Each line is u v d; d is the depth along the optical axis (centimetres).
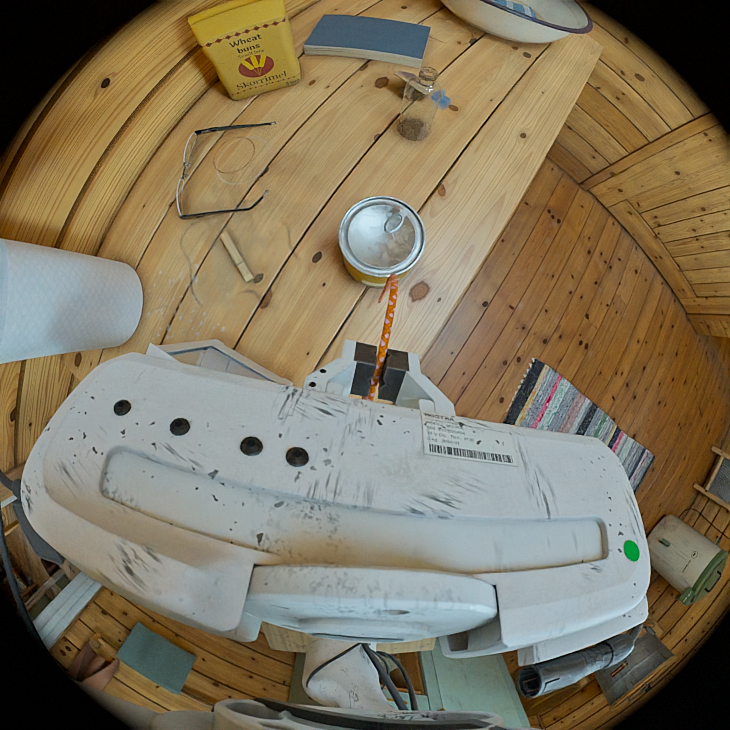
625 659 74.5
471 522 7.6
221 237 34.8
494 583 6.0
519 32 26.6
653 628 89.2
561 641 5.7
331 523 6.9
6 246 13.1
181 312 37.1
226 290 36.9
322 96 33.4
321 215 36.0
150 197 34.5
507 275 108.0
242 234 36.0
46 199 20.1
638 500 124.8
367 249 29.0
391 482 7.9
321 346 38.2
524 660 5.6
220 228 35.8
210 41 19.0
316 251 36.7
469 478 8.4
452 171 35.5
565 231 105.8
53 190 20.3
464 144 34.9
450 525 7.4
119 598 88.0
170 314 37.1
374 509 7.3
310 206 35.8
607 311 110.6
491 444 9.5
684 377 116.2
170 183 34.4
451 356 111.5
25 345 17.9
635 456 120.0
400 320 38.0
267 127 33.9
